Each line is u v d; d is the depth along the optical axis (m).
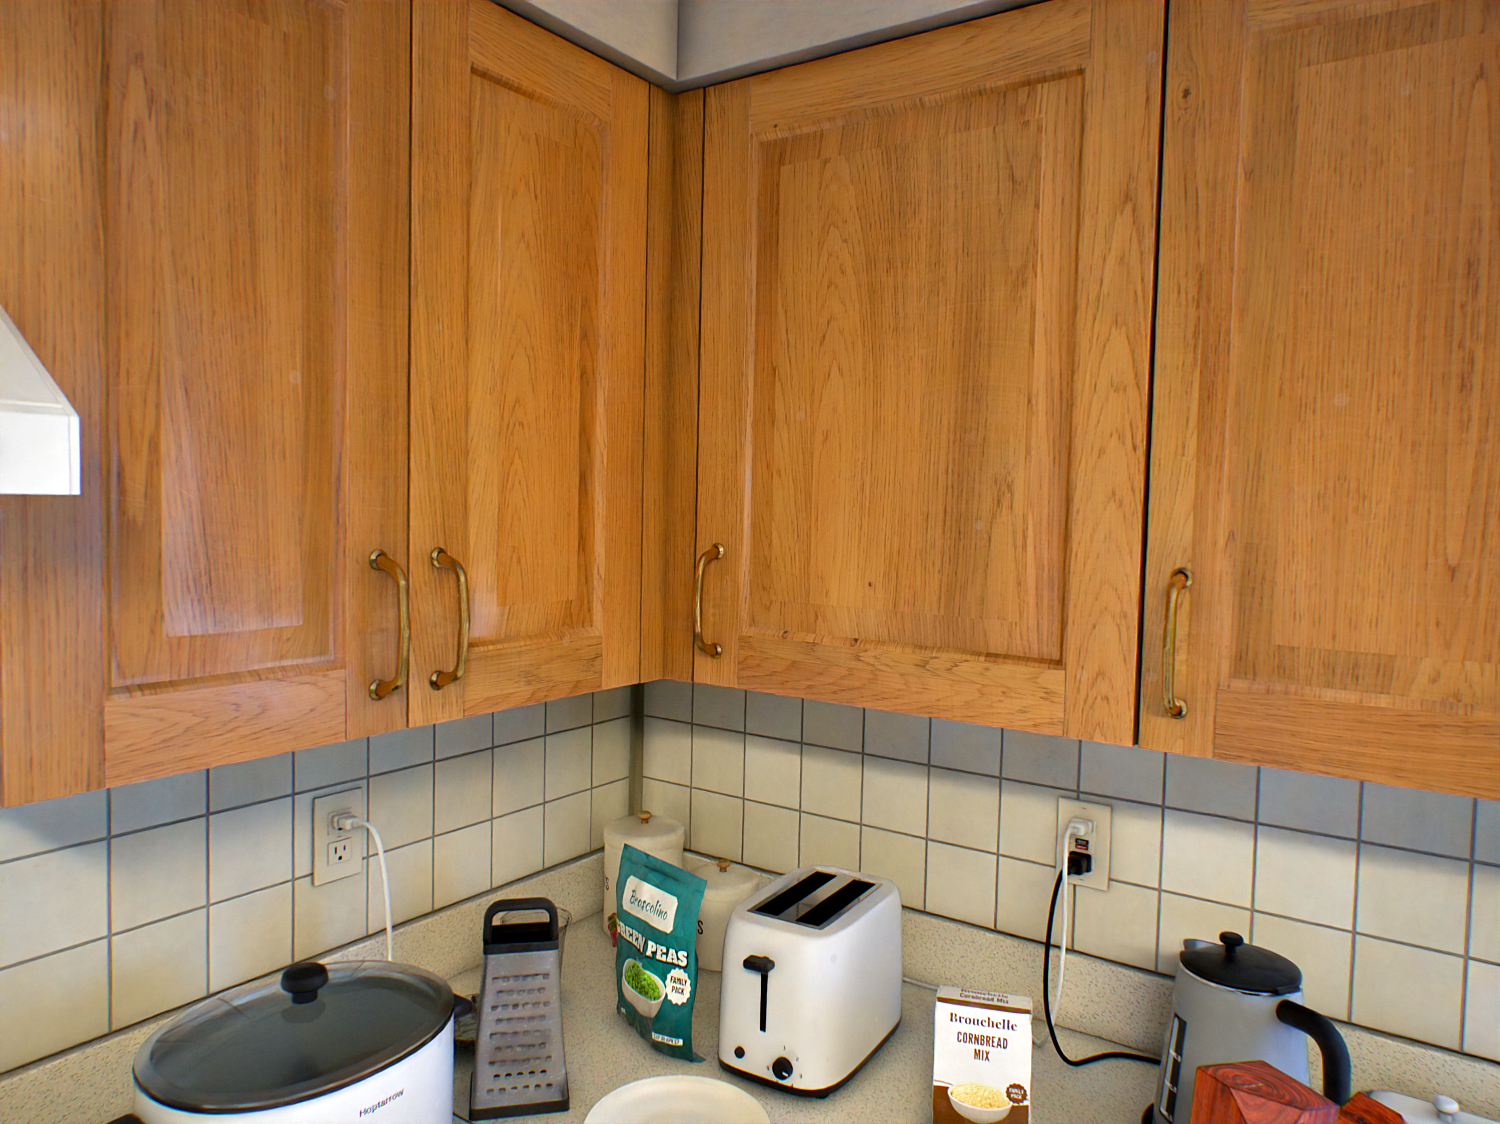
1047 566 1.118
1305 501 0.973
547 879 1.679
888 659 1.222
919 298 1.187
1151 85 1.038
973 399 1.154
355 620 1.022
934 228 1.174
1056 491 1.111
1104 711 1.083
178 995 1.217
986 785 1.490
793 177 1.276
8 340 0.715
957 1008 1.162
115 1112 1.154
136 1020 1.179
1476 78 0.891
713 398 1.352
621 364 1.315
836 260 1.246
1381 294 0.934
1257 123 0.993
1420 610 0.925
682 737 1.799
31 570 0.792
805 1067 1.231
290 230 0.949
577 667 1.278
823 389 1.261
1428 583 0.921
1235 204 0.998
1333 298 0.956
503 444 1.166
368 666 1.037
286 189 0.944
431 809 1.500
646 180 1.337
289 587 0.965
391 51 1.024
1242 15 0.990
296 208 0.953
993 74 1.129
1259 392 0.997
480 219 1.131
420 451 1.075
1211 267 1.012
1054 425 1.109
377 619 1.043
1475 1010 1.171
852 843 1.616
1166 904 1.356
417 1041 0.996
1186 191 1.022
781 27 1.246
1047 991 1.321
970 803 1.504
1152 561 1.051
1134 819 1.375
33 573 0.793
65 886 1.113
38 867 1.091
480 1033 1.189
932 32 1.167
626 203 1.308
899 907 1.398
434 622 1.100
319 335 0.983
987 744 1.487
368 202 1.012
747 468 1.330
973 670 1.163
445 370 1.095
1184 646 1.036
